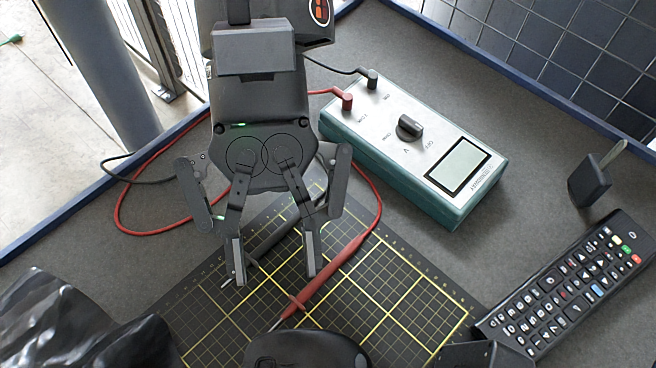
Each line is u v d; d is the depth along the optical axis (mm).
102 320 413
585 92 812
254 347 395
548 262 434
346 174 369
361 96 507
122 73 967
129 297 430
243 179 355
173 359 395
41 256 449
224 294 430
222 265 444
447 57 588
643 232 446
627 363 407
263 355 388
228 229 360
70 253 451
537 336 396
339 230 463
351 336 412
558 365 405
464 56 589
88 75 945
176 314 420
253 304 425
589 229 449
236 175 354
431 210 466
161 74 1789
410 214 477
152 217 471
